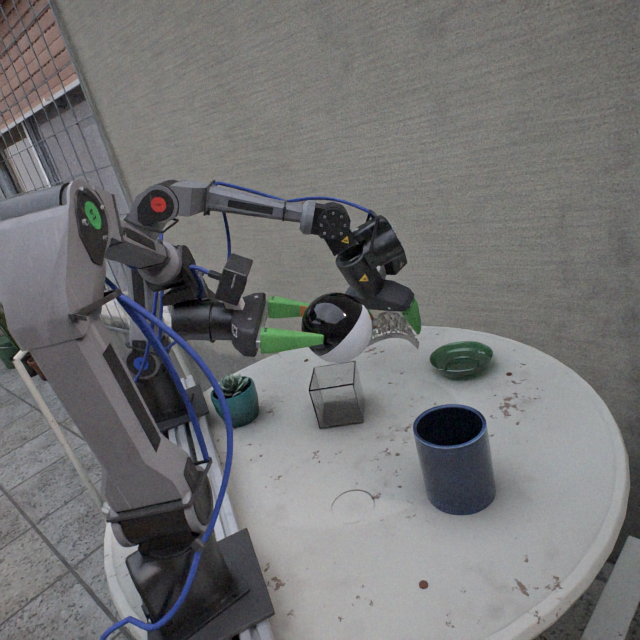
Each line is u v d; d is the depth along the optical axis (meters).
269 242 1.563
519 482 0.604
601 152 0.858
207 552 0.488
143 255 0.543
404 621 0.479
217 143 1.521
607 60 0.797
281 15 1.168
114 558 0.656
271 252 1.578
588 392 0.726
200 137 1.563
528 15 0.842
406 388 0.864
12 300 0.360
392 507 0.618
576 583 0.470
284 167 1.377
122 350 2.887
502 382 0.808
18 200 0.374
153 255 0.565
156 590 0.466
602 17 0.778
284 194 1.424
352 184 1.246
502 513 0.568
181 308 0.662
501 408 0.746
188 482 0.452
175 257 0.617
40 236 0.359
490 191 1.019
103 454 0.421
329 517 0.629
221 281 0.625
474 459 0.550
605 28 0.782
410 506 0.613
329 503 0.652
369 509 0.625
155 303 0.739
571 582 0.471
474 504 0.571
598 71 0.812
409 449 0.712
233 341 0.650
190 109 1.536
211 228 1.742
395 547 0.562
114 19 1.592
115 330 2.820
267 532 0.632
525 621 0.449
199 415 0.889
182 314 0.658
